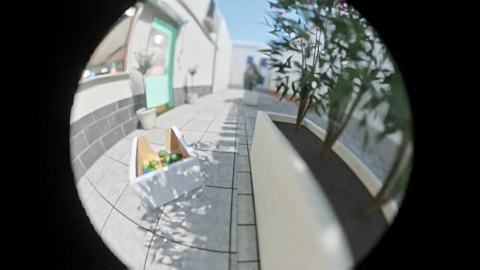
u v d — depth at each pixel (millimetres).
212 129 1424
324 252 64
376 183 156
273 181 339
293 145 441
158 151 792
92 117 344
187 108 2370
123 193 373
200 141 1122
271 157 391
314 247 86
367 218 97
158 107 1851
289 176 241
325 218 115
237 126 1609
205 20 2082
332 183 244
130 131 1046
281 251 165
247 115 2206
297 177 212
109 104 578
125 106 873
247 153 1031
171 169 432
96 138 431
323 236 87
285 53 7120
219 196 589
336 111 299
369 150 1465
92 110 326
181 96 2568
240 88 12844
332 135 294
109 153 599
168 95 2120
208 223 424
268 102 4615
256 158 653
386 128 100
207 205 520
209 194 591
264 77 12076
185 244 292
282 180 275
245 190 654
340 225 121
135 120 1132
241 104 3290
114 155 613
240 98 4657
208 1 1535
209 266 219
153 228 298
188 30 1687
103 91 427
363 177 228
